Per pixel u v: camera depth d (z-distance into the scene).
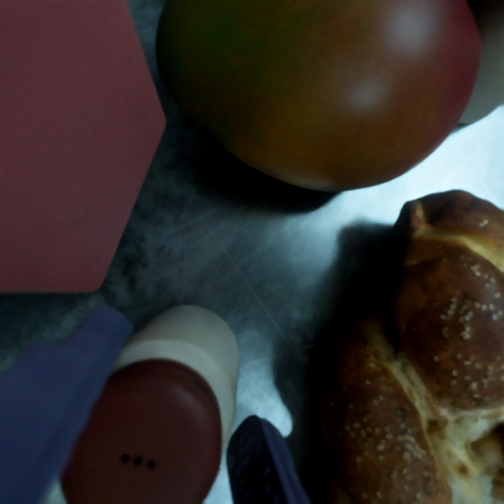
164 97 0.196
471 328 0.129
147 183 0.189
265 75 0.116
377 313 0.174
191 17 0.120
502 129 0.224
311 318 0.192
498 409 0.137
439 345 0.134
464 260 0.144
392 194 0.208
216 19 0.115
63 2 0.058
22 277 0.074
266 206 0.196
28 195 0.066
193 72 0.125
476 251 0.155
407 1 0.109
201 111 0.137
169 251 0.186
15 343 0.171
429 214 0.165
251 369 0.184
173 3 0.126
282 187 0.199
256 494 0.080
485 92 0.191
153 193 0.189
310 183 0.152
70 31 0.062
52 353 0.055
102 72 0.077
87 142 0.081
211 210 0.192
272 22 0.110
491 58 0.174
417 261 0.152
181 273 0.185
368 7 0.107
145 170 0.126
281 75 0.115
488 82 0.185
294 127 0.124
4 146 0.056
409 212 0.167
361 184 0.150
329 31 0.108
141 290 0.182
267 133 0.129
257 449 0.091
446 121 0.132
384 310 0.175
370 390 0.139
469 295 0.135
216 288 0.187
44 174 0.069
